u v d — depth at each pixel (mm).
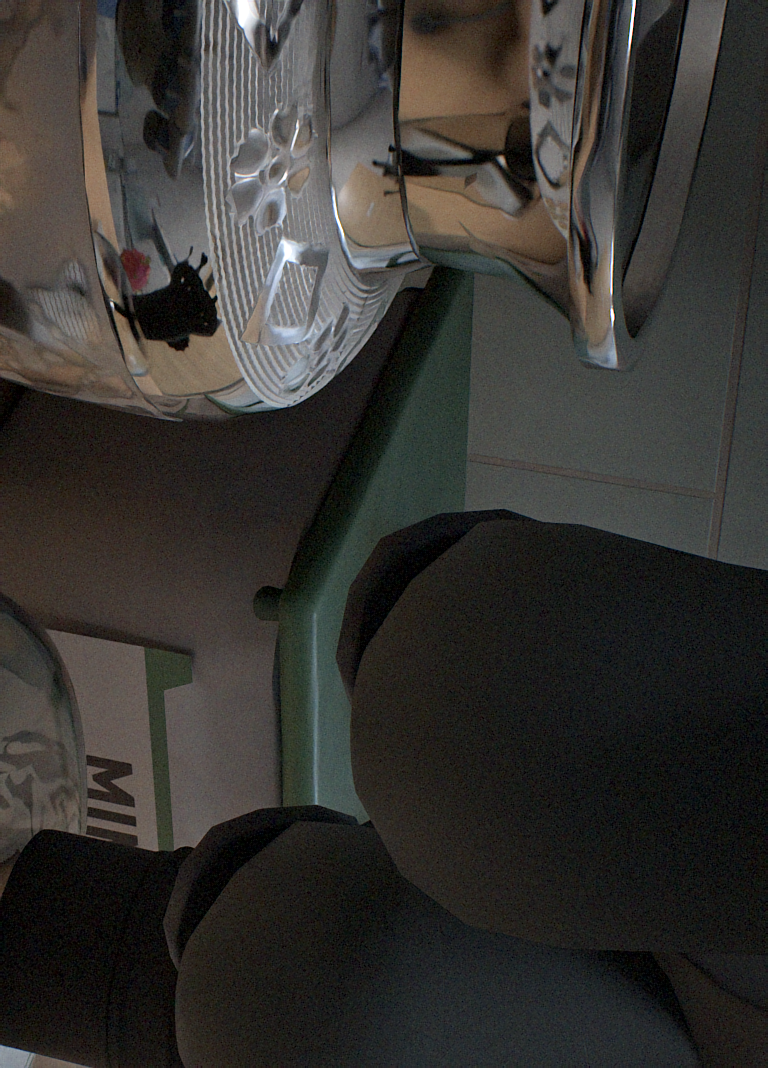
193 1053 152
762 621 124
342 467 368
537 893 126
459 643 125
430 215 236
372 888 148
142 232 221
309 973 146
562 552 126
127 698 373
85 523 372
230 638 360
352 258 245
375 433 373
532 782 122
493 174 226
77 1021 250
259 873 153
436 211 235
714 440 590
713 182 539
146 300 229
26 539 374
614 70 207
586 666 122
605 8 205
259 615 358
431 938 146
